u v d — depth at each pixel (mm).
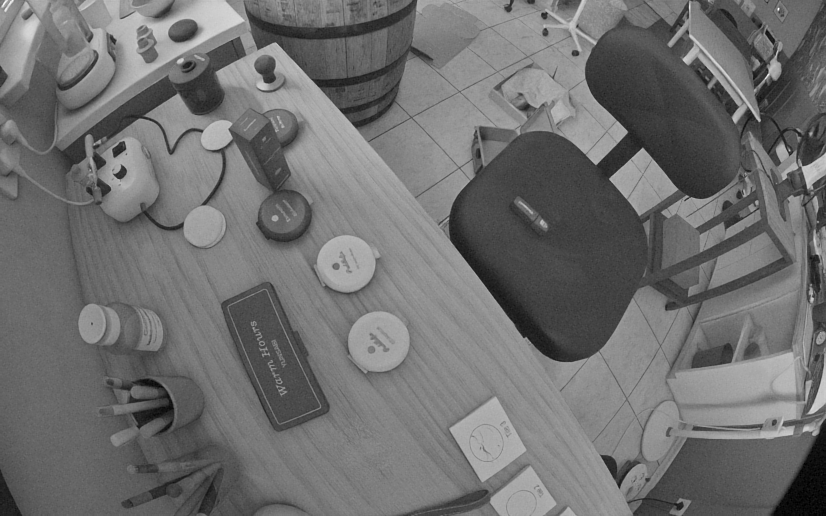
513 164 524
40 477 124
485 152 1337
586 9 1638
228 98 502
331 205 413
